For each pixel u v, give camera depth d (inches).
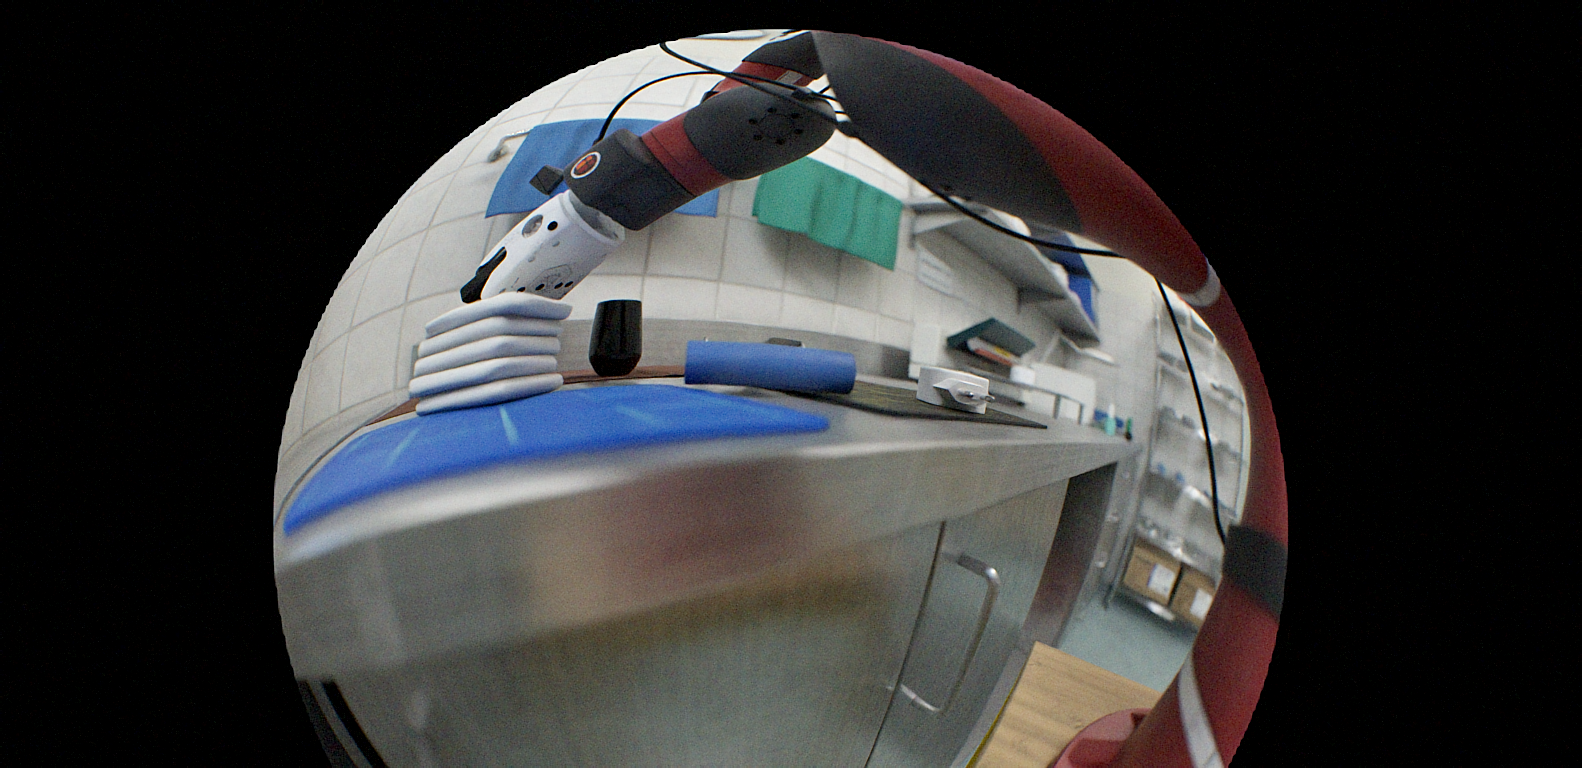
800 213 24.99
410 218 8.72
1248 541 2.23
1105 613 68.48
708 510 4.51
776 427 5.75
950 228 38.21
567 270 10.09
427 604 2.79
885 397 12.82
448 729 4.05
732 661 7.19
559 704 5.27
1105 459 21.01
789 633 7.86
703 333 28.38
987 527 12.19
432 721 3.84
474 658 4.20
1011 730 7.41
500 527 3.14
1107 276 61.02
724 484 4.51
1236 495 43.33
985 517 11.82
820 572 7.76
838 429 6.68
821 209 26.70
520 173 12.11
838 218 27.80
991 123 2.31
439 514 2.71
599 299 23.41
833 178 25.43
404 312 13.98
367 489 2.57
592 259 10.42
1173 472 62.33
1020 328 60.25
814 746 10.43
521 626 3.55
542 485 3.33
